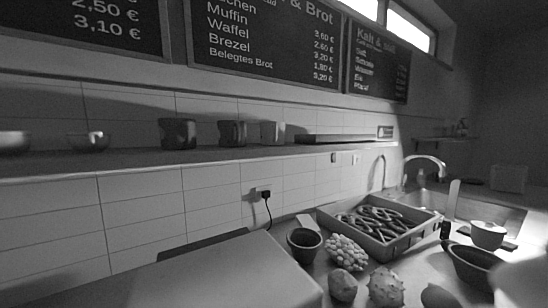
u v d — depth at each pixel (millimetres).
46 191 393
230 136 428
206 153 333
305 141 559
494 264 436
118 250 474
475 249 468
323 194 880
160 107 484
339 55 792
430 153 1558
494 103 2152
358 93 895
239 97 592
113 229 463
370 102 1011
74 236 425
